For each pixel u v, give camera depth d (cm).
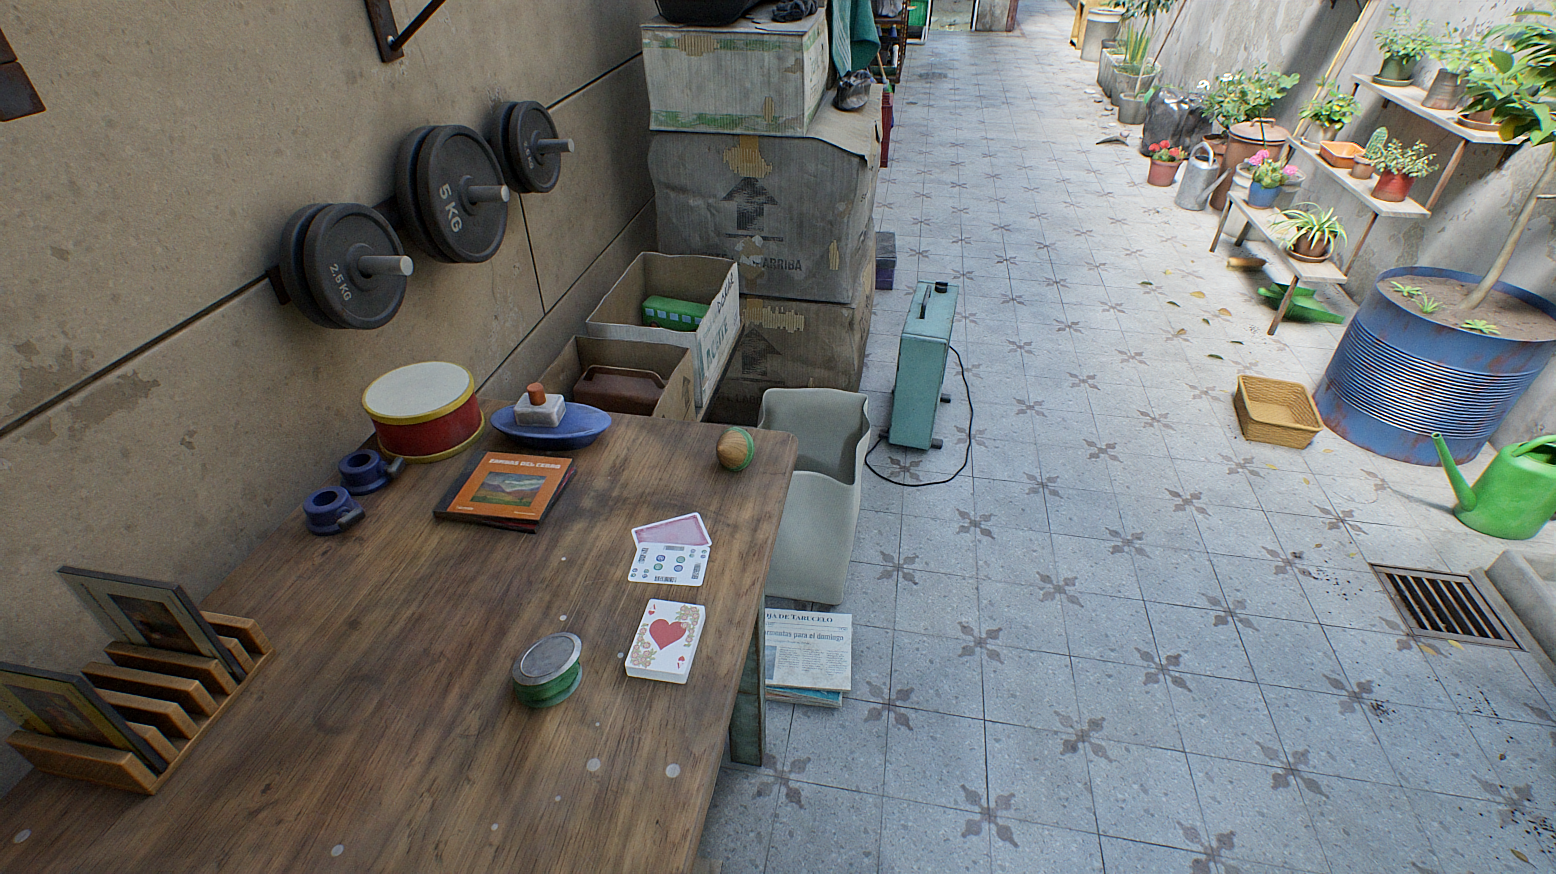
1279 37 398.4
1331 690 161.2
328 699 73.5
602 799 65.7
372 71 107.9
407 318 121.8
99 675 69.4
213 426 88.7
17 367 68.1
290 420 100.1
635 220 219.9
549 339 173.2
